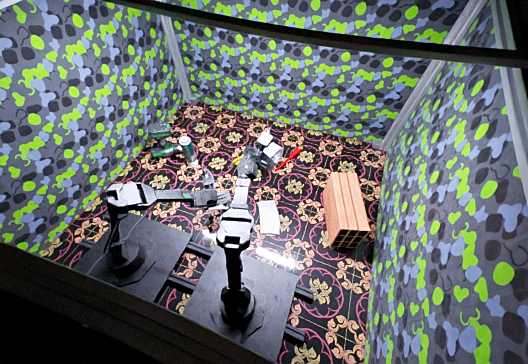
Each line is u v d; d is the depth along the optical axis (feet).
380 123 4.626
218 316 3.144
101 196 4.382
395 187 3.662
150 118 4.961
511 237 1.516
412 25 3.450
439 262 2.083
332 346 3.094
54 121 3.408
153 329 0.921
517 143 1.508
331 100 4.610
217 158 4.863
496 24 2.264
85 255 3.666
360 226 3.301
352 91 4.352
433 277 2.102
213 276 3.442
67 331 5.534
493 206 1.721
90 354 5.293
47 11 3.055
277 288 3.341
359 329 3.192
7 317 5.737
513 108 1.648
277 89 4.842
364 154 4.857
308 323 3.223
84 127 3.789
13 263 1.075
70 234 3.989
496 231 1.631
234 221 2.481
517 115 1.603
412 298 2.320
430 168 2.776
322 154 4.880
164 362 0.845
